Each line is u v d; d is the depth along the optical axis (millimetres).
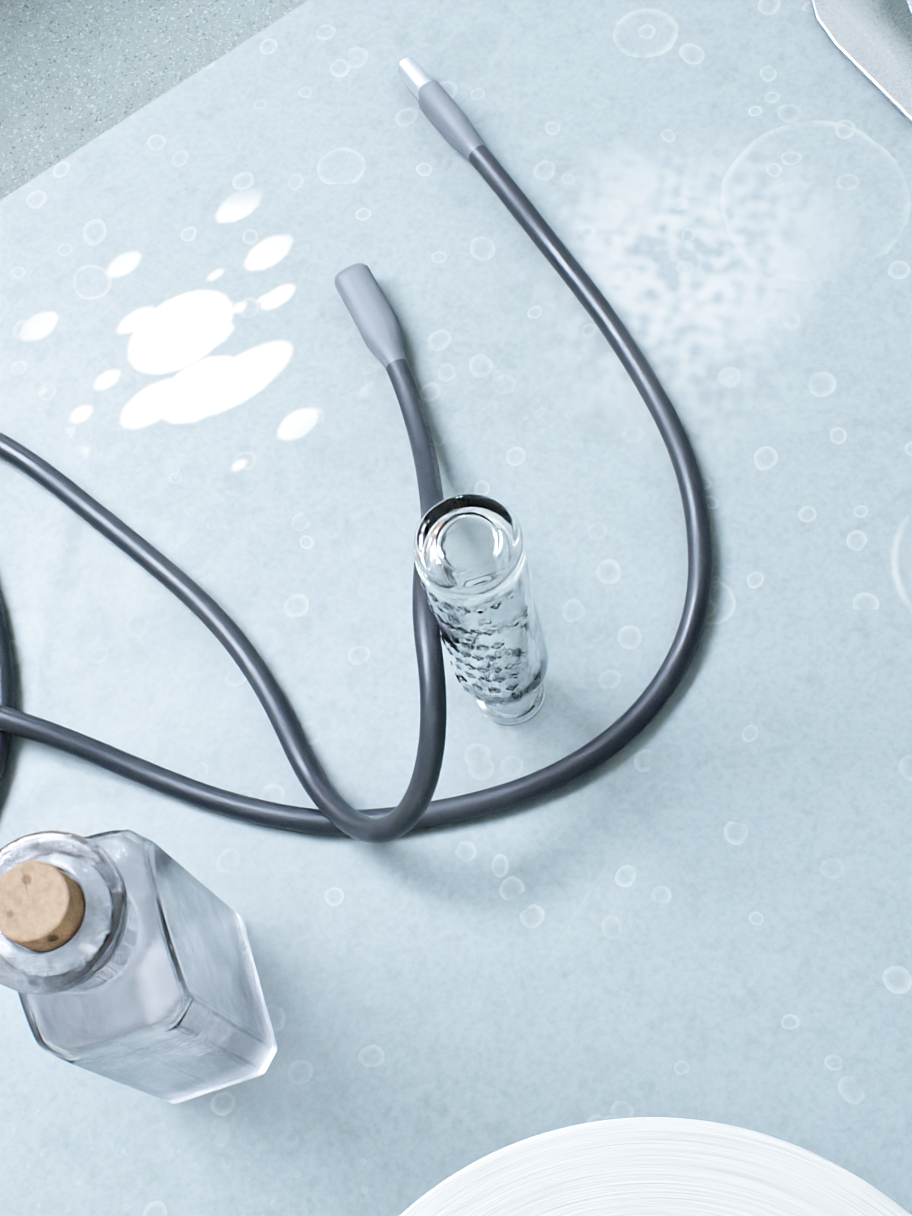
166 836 532
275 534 561
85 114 1717
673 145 593
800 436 554
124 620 557
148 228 603
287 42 623
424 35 618
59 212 609
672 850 516
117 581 561
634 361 560
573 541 550
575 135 598
